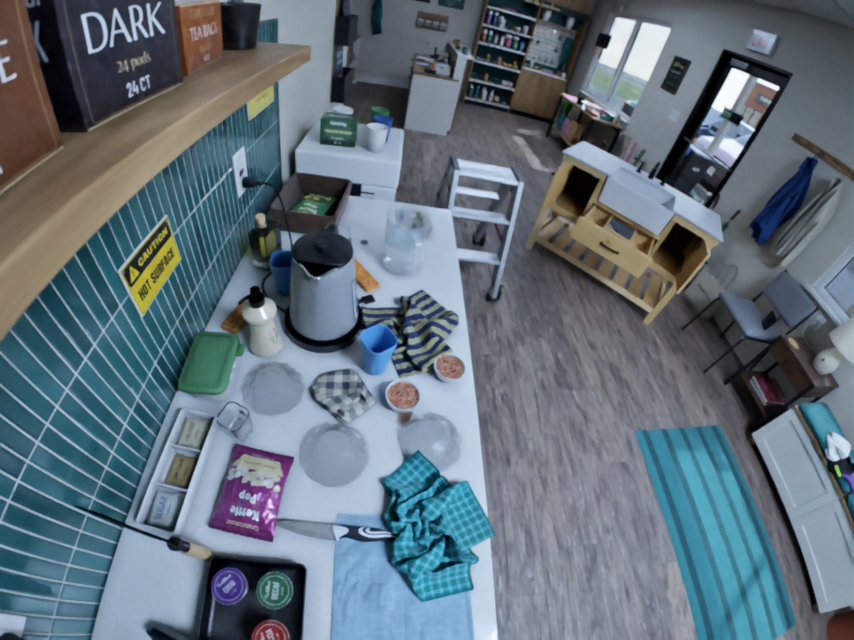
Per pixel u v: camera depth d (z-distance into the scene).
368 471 0.596
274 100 0.944
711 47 2.679
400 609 0.446
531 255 2.808
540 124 6.000
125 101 0.241
